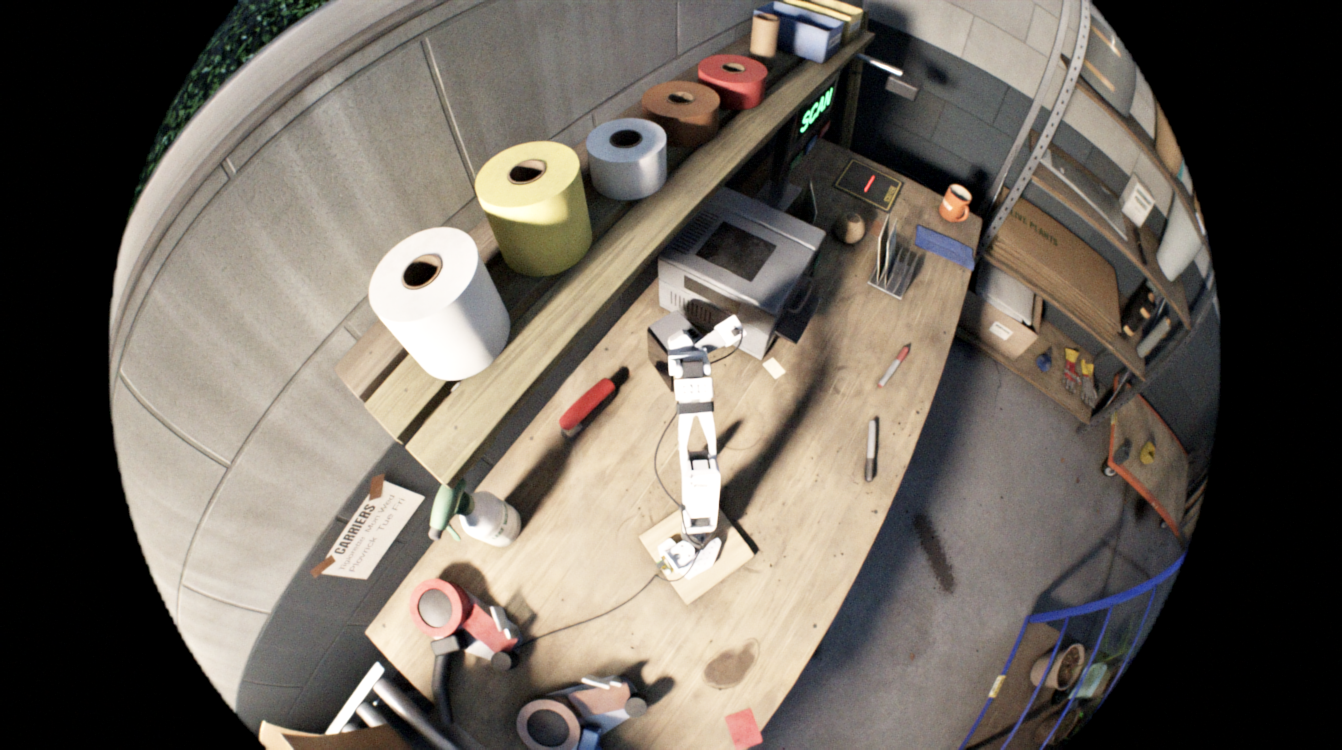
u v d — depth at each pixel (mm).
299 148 301
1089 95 782
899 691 1275
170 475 264
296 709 541
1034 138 1293
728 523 839
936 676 1285
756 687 696
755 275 907
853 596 1476
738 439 935
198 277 256
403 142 402
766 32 681
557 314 483
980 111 1462
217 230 258
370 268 448
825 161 1386
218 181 236
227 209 259
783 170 1029
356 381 445
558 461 914
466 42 390
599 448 928
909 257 1182
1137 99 758
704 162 608
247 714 350
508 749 626
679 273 945
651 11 592
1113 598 758
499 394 438
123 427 173
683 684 703
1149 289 1204
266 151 270
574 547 830
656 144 533
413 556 787
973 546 1529
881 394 979
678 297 1017
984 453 1721
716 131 640
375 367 454
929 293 1120
